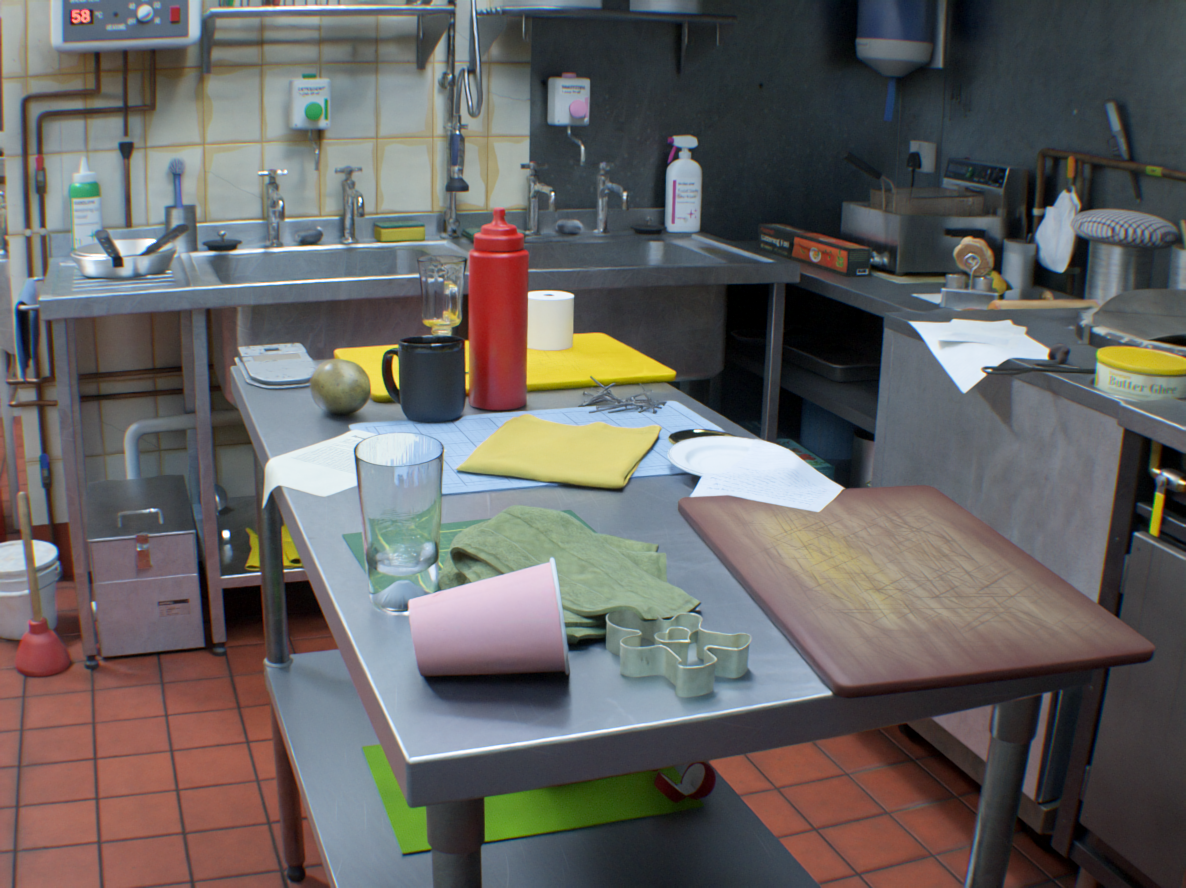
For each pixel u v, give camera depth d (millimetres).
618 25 3574
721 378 3937
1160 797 1838
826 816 2473
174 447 3507
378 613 1127
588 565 1145
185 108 3250
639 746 953
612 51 3591
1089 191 3176
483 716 957
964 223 3305
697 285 3245
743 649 1021
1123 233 2749
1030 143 3375
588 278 3076
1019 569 1220
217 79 3255
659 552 1281
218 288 2792
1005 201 3334
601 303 3174
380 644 1068
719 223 3858
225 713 2803
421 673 999
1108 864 1991
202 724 2751
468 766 909
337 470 1500
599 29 3559
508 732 935
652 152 3722
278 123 3345
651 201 3766
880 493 1430
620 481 1453
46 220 3207
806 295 4027
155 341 3405
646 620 1067
